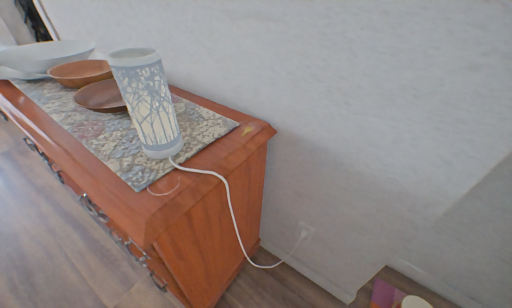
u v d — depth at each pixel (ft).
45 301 3.177
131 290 3.329
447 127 1.376
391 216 1.996
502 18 1.014
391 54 1.343
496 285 2.825
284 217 3.068
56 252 3.732
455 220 2.686
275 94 2.028
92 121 2.042
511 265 2.576
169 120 1.524
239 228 2.677
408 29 1.234
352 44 1.439
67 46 3.247
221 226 2.195
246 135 1.978
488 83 1.163
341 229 2.500
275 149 2.430
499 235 2.480
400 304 3.039
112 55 1.286
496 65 1.111
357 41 1.412
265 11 1.659
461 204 2.542
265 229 3.601
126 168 1.564
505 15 1.002
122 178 1.488
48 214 4.302
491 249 2.618
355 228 2.357
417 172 1.640
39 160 5.498
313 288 3.452
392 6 1.222
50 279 3.405
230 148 1.823
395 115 1.518
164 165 1.605
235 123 2.093
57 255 3.693
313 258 3.209
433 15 1.147
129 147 1.761
